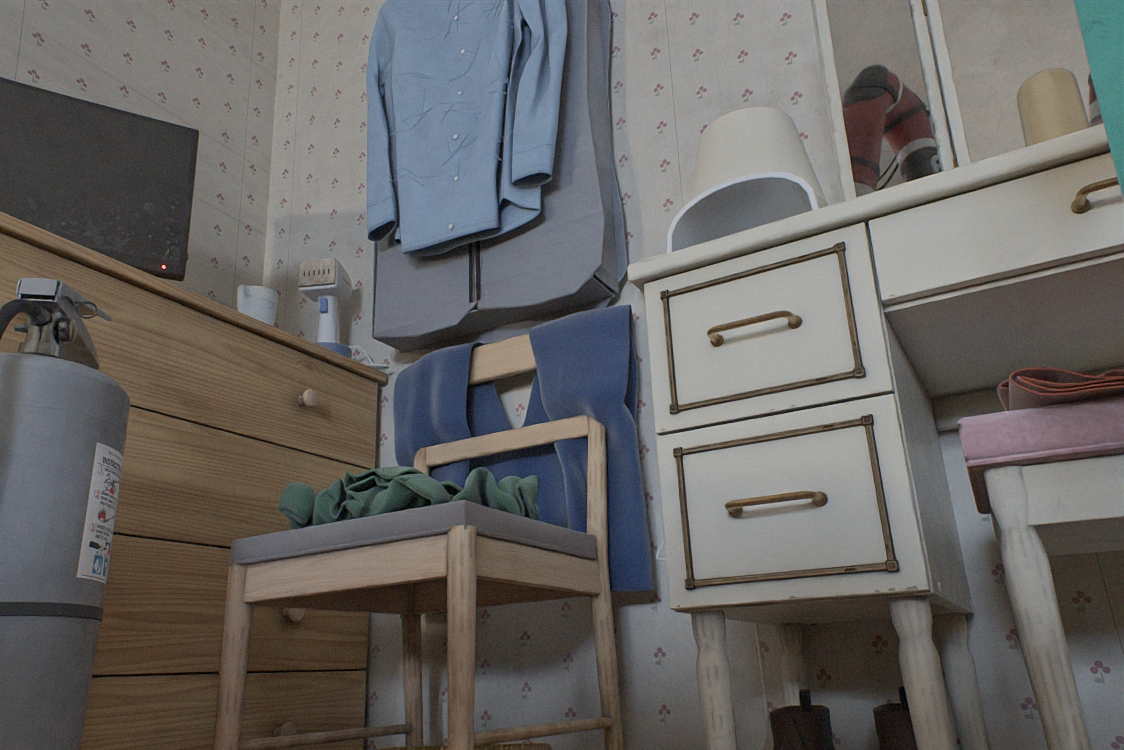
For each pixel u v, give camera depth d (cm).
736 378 103.0
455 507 109.1
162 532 136.4
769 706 133.5
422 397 171.2
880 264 98.2
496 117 168.0
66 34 187.3
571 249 160.1
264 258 223.2
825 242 102.1
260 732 145.4
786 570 94.2
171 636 134.5
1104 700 114.1
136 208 154.9
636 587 140.0
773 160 132.8
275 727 148.2
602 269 159.4
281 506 130.2
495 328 176.4
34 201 147.2
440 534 109.5
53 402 96.4
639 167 172.6
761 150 133.9
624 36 183.4
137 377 137.8
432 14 189.7
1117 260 88.9
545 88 166.8
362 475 124.0
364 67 223.5
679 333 108.4
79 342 114.4
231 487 149.4
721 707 97.3
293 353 168.3
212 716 138.1
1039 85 101.1
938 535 102.7
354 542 115.3
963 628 118.9
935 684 87.9
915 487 92.5
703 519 100.3
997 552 124.1
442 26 187.8
